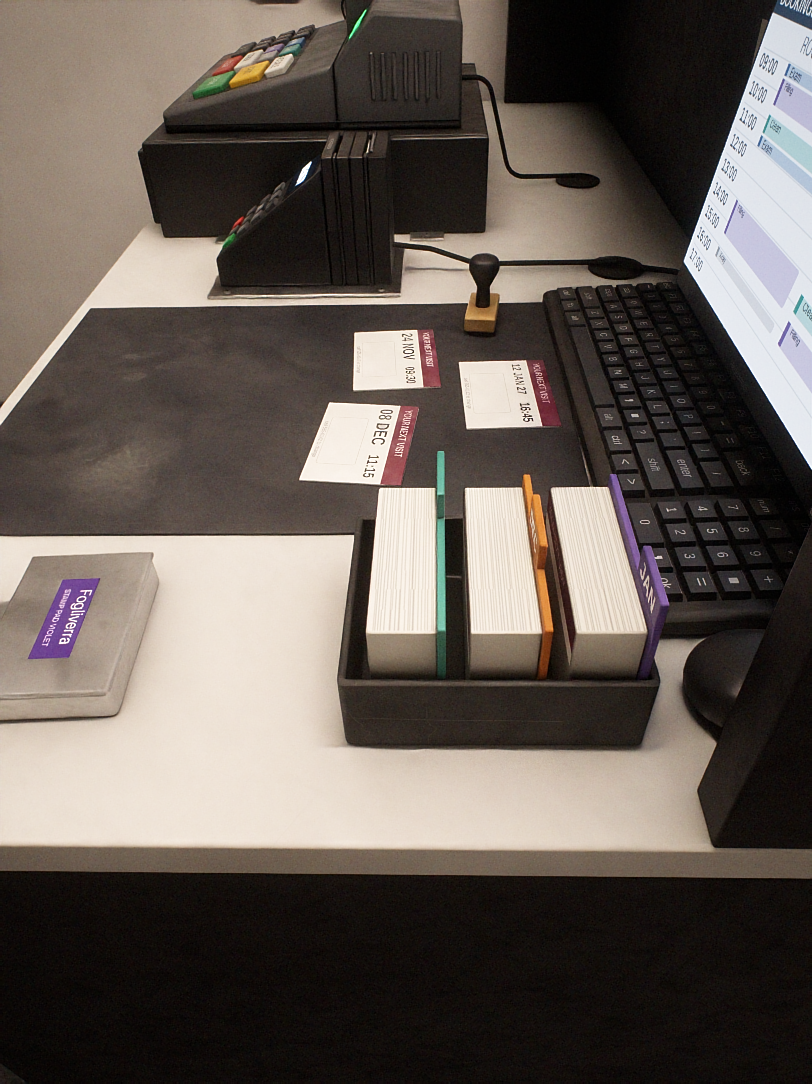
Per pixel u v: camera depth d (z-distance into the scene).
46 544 0.505
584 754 0.379
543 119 1.293
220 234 0.912
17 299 1.719
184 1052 0.569
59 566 0.454
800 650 0.257
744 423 0.552
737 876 0.358
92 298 0.793
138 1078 0.621
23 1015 0.517
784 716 0.273
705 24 0.827
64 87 1.434
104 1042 0.556
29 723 0.400
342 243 0.763
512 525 0.392
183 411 0.620
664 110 0.977
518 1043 0.538
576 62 1.336
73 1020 0.523
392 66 0.821
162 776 0.375
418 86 0.833
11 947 0.435
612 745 0.381
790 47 0.493
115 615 0.424
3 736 0.394
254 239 0.762
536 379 0.643
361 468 0.554
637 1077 0.590
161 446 0.583
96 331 0.731
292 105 0.850
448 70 0.824
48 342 1.789
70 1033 0.543
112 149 1.505
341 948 0.427
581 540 0.382
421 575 0.366
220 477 0.552
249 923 0.406
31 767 0.380
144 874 0.370
